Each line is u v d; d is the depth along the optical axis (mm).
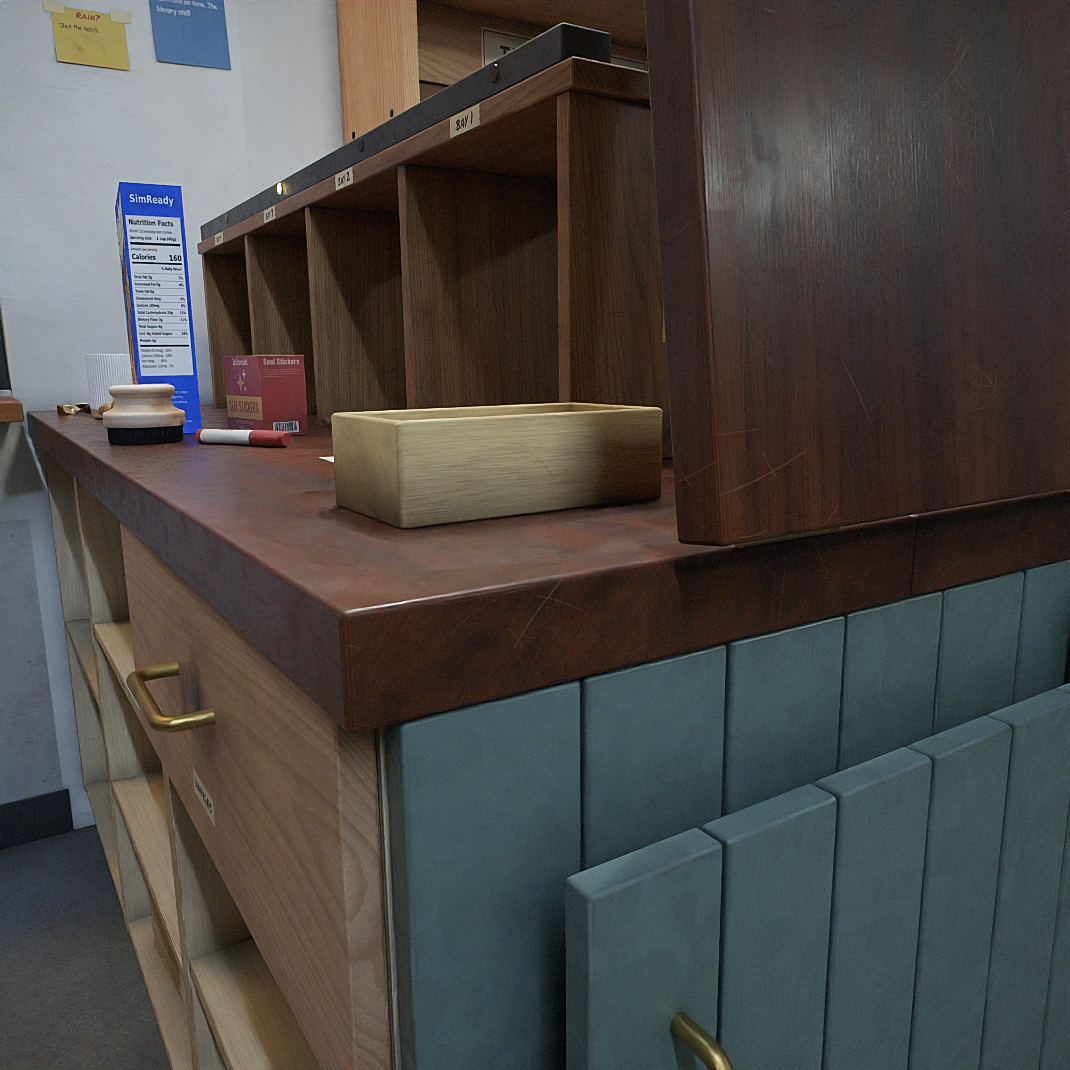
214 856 626
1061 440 531
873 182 431
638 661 419
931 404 462
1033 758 538
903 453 451
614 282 755
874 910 470
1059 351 526
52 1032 1374
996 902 545
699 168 372
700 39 368
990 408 491
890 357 443
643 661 421
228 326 1779
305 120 1996
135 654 852
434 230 990
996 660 594
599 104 719
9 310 1751
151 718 560
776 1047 442
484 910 393
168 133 1852
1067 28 517
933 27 451
